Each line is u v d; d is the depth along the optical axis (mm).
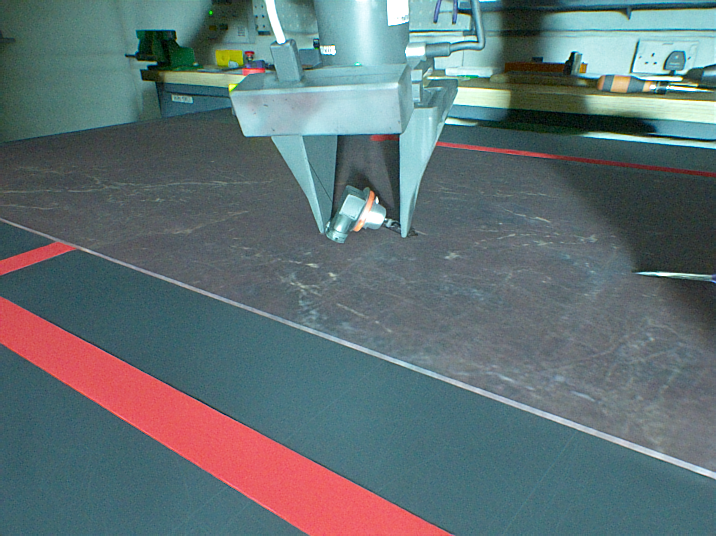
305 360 206
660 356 204
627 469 154
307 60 1772
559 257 297
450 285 262
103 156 542
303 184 307
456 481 150
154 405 180
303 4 1997
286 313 235
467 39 1621
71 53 2459
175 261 289
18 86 2292
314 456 159
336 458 158
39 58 2340
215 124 745
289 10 1947
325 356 208
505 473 153
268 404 181
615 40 1402
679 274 267
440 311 237
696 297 251
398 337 217
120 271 283
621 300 248
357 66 251
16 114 2313
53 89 2427
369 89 212
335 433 168
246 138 643
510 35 1624
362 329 222
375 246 311
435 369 196
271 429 169
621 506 142
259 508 141
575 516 139
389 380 194
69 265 290
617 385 187
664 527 136
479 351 207
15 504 142
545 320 230
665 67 1313
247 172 481
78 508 141
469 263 288
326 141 324
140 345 215
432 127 261
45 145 596
